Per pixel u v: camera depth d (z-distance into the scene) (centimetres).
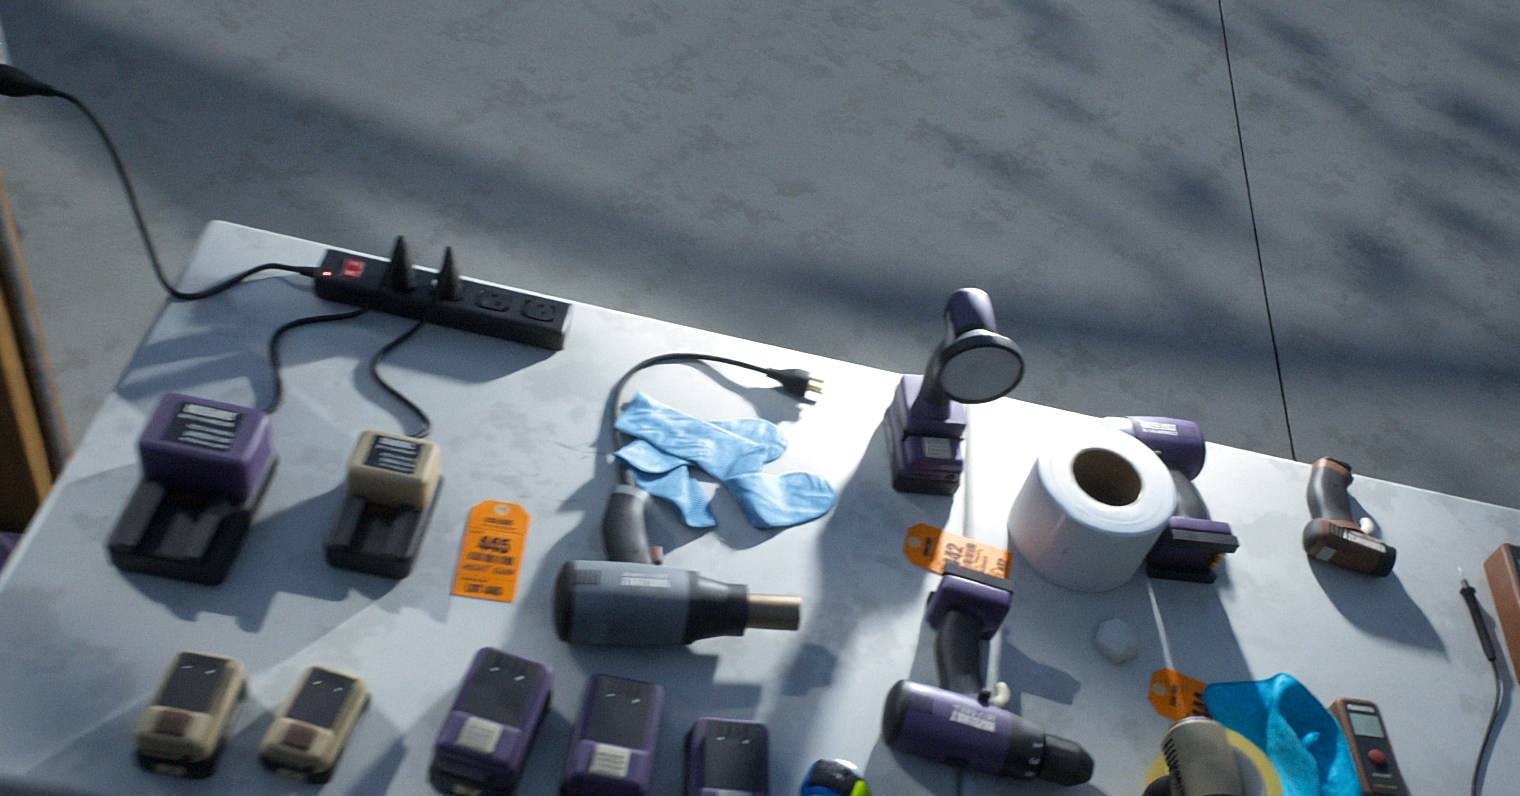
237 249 169.1
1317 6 408.7
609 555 147.5
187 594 139.5
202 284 164.6
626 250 290.9
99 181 273.7
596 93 321.4
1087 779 142.1
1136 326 307.3
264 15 314.5
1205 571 165.5
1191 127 359.5
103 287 257.7
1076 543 156.0
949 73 354.3
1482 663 166.6
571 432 161.4
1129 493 162.1
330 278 164.4
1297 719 155.3
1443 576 174.2
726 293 288.8
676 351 172.8
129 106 288.1
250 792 128.4
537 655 142.4
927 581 158.0
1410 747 157.0
